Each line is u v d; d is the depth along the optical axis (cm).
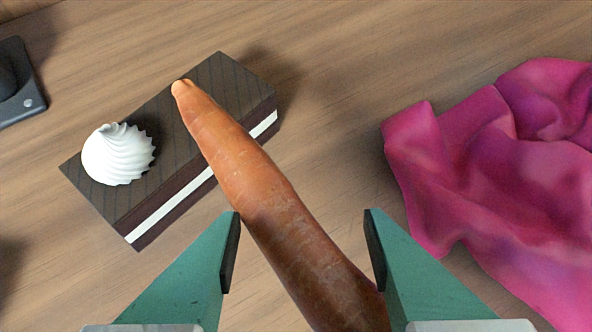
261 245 13.9
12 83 29.7
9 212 26.3
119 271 24.3
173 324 9.3
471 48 32.3
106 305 23.3
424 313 9.7
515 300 22.8
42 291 23.8
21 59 32.2
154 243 25.1
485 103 26.6
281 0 35.6
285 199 13.9
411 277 10.9
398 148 25.4
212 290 10.8
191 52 32.9
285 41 33.2
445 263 24.0
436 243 22.1
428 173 24.0
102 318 23.0
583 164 21.5
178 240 25.1
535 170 22.4
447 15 34.2
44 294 23.7
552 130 24.8
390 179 26.8
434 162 26.0
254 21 34.4
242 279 23.8
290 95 30.4
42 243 25.2
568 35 32.7
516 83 27.1
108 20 35.0
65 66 32.5
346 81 31.0
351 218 25.5
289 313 22.8
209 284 10.9
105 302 23.4
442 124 28.2
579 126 24.4
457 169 26.4
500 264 20.7
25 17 35.5
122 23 34.8
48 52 33.3
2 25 35.1
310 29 33.8
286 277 13.3
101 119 29.8
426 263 11.4
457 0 35.1
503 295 23.0
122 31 34.3
